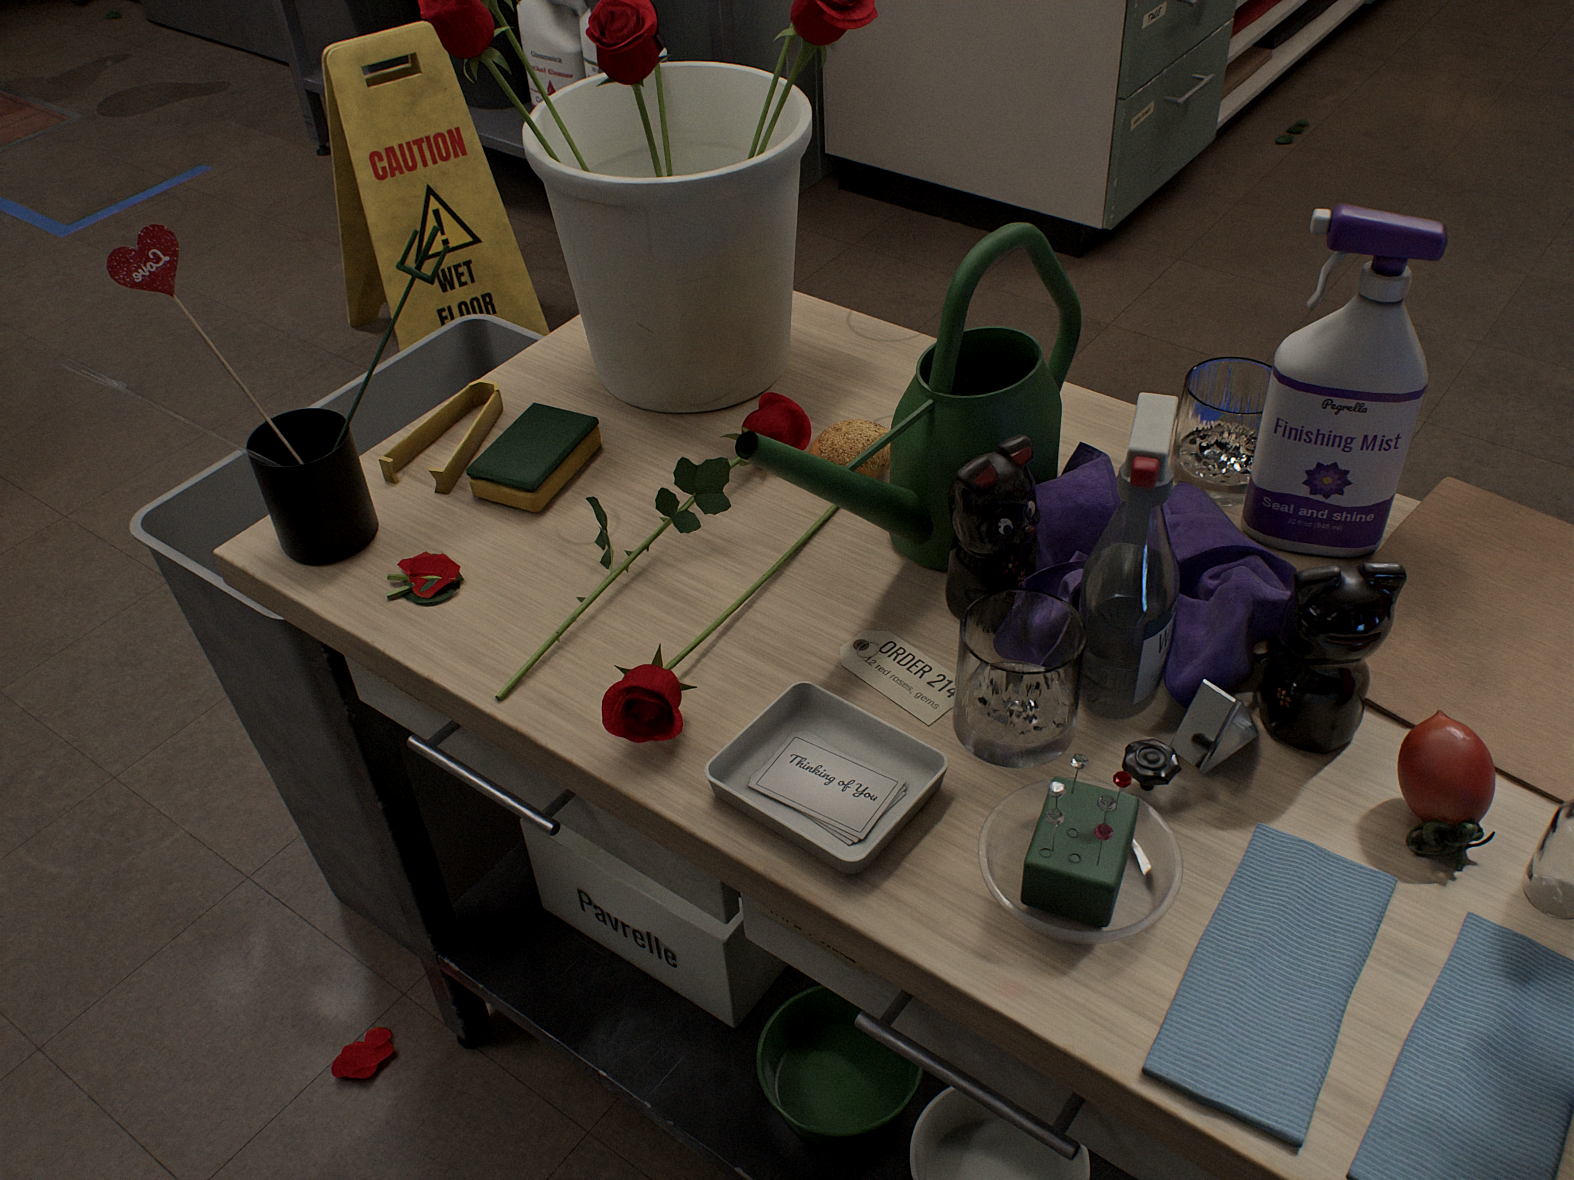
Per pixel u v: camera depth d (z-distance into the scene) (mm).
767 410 1220
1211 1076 780
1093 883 832
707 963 1405
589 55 2954
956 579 1053
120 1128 1621
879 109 3066
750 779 958
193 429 2675
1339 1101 775
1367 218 947
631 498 1205
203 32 4166
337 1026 1707
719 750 987
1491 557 1092
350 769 1364
